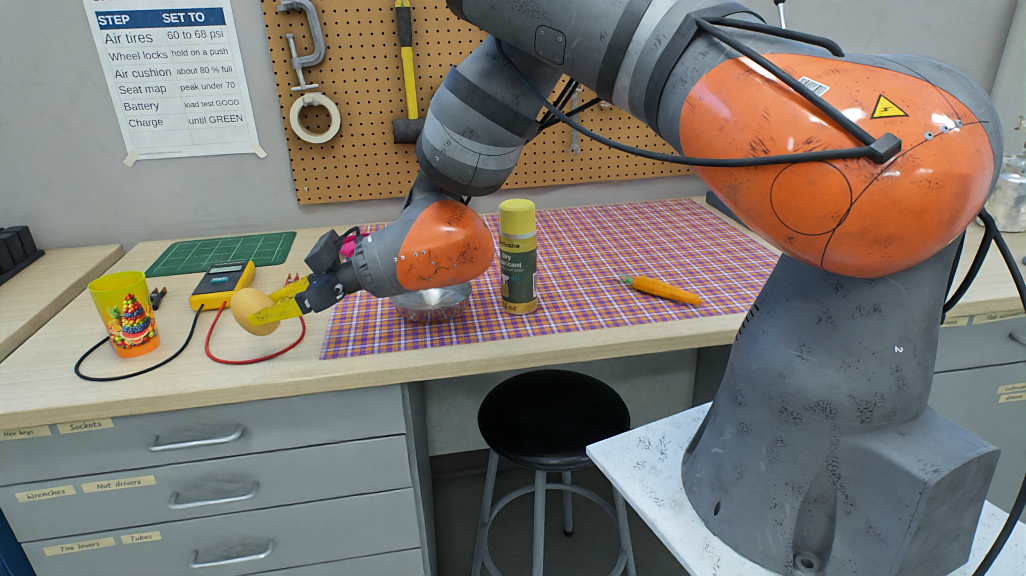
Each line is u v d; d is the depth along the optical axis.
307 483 1.015
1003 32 1.643
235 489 0.996
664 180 1.657
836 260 0.423
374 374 0.921
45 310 1.167
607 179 1.603
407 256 0.855
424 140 0.777
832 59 0.433
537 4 0.573
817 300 0.537
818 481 0.523
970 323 1.113
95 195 1.432
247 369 0.931
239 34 1.345
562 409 1.267
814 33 1.558
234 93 1.389
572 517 1.778
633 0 0.536
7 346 1.053
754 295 1.105
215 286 1.138
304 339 1.011
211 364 0.948
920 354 0.502
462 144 0.739
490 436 1.216
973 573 0.498
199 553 1.037
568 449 1.158
